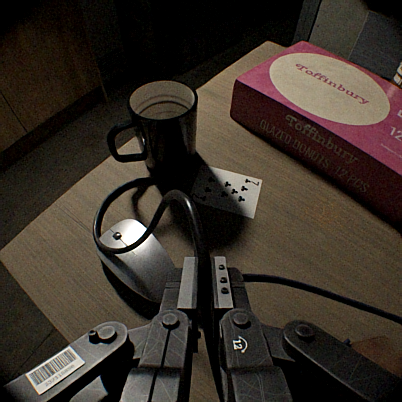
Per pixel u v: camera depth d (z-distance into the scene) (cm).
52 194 118.3
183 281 9.4
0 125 105.1
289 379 6.6
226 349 6.3
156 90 29.2
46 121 131.9
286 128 32.8
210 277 10.8
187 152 30.2
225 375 7.4
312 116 29.7
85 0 118.5
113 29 145.3
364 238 28.7
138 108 28.9
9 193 117.7
